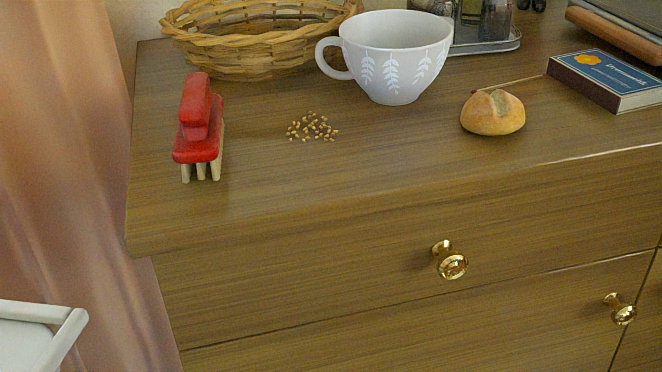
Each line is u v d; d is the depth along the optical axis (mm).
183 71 712
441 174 512
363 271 558
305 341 595
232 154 550
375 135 571
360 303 583
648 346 777
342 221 516
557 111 599
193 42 636
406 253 559
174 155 488
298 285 547
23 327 465
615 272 663
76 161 721
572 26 794
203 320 542
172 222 468
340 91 653
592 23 701
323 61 626
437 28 624
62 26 614
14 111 675
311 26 638
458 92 641
